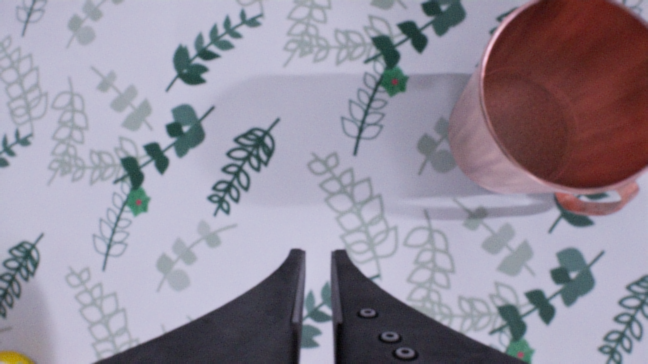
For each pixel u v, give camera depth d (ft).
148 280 1.136
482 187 1.065
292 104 1.124
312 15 1.132
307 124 1.117
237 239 1.118
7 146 1.202
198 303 1.119
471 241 1.061
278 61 1.134
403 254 1.075
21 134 1.199
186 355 0.237
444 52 1.093
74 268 1.159
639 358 1.003
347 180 1.099
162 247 1.137
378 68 1.107
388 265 1.077
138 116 1.164
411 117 1.092
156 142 1.155
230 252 1.118
